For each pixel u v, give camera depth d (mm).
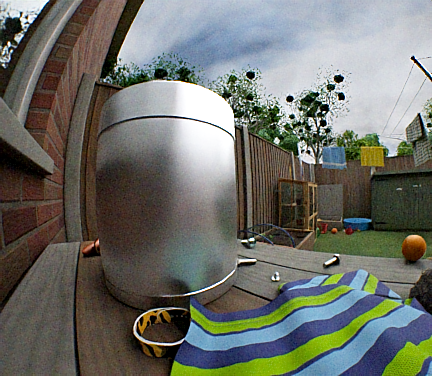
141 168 158
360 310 94
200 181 179
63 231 620
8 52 167
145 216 157
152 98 159
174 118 167
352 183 3469
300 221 2275
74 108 705
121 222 158
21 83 209
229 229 213
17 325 61
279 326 116
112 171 162
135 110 158
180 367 77
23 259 172
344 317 98
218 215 194
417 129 659
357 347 56
